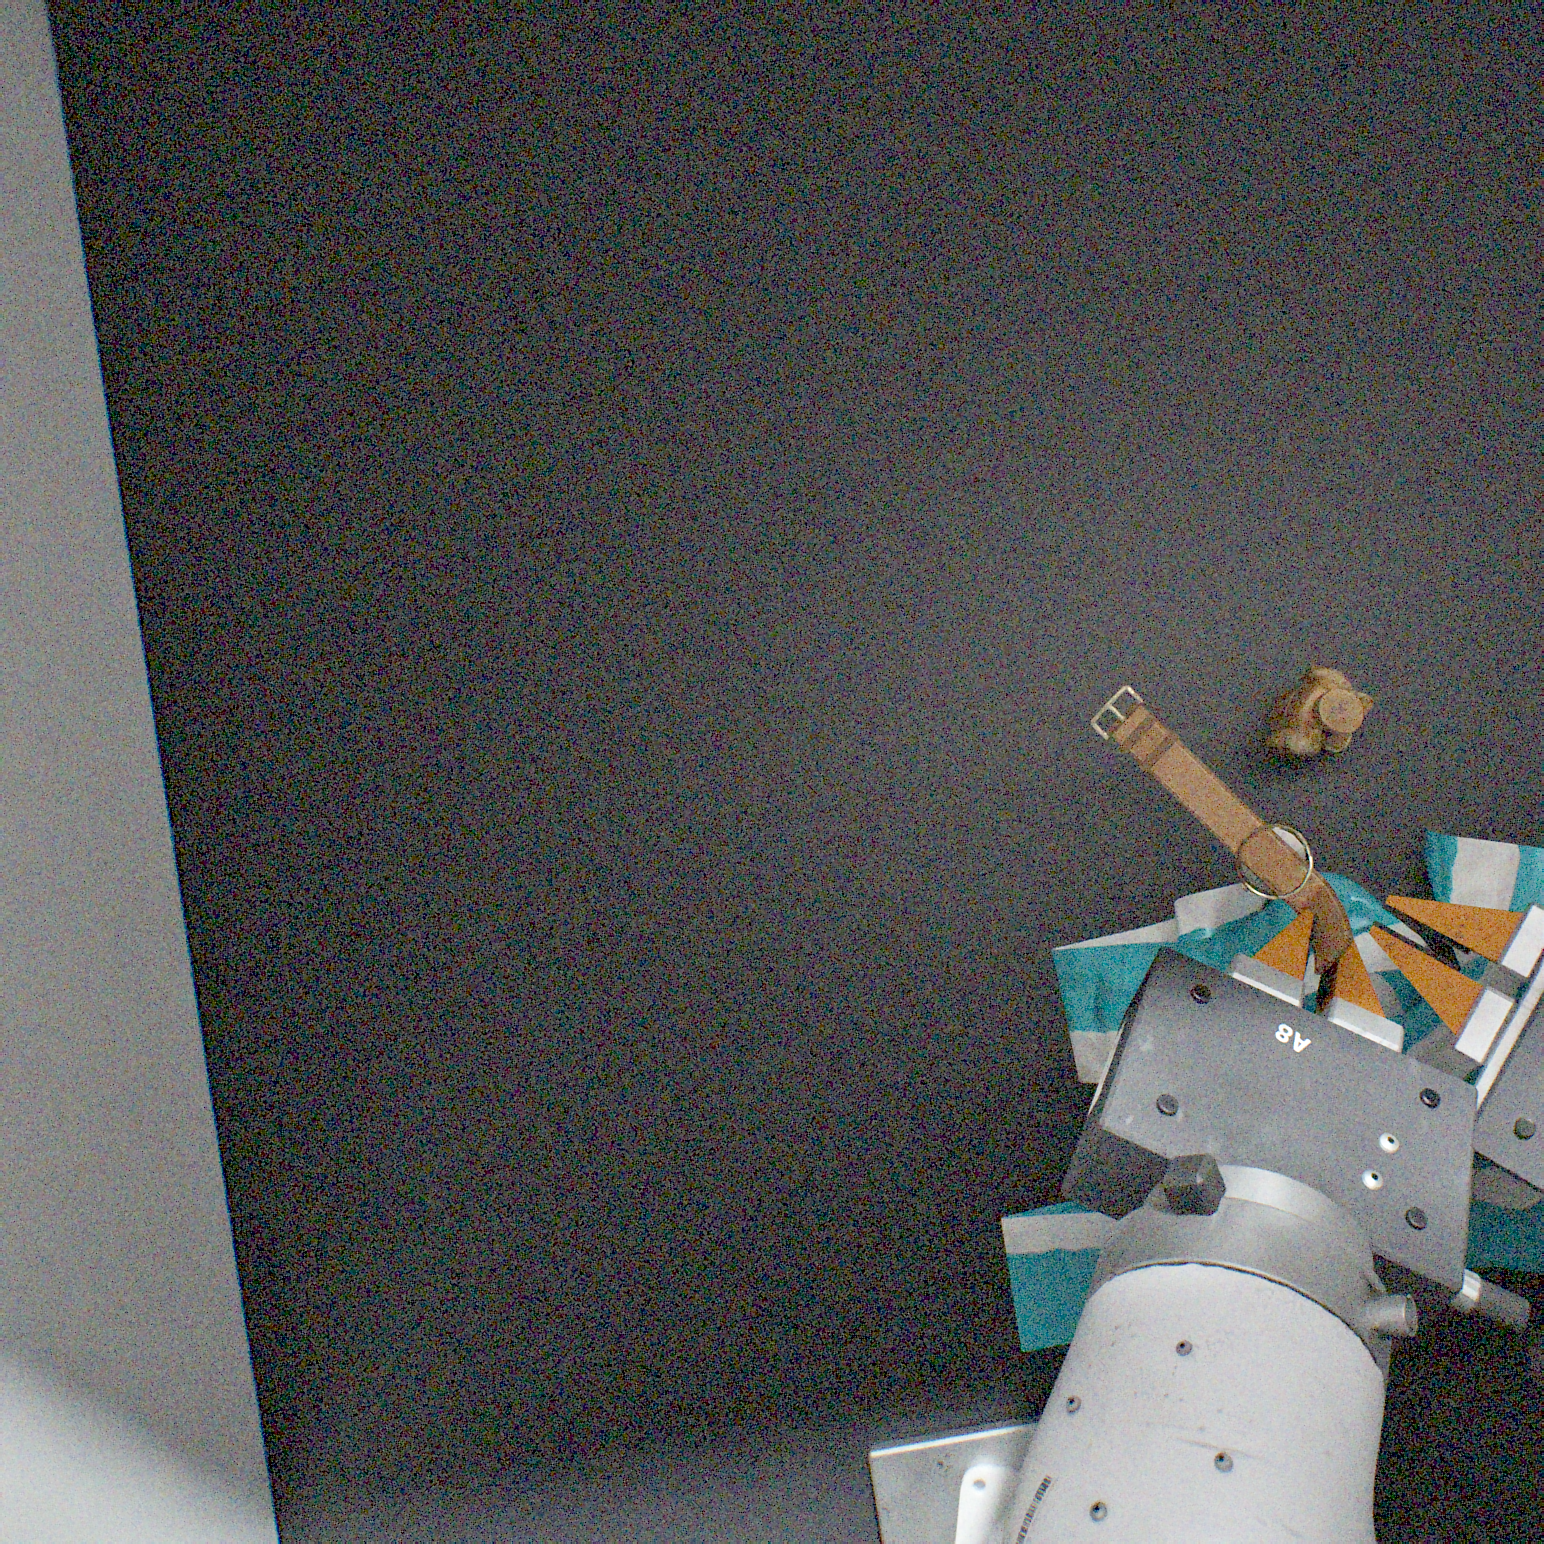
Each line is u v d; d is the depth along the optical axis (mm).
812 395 648
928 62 653
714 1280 634
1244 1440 300
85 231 649
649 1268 634
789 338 649
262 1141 635
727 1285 634
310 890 639
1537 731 644
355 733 642
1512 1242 607
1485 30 655
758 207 651
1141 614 645
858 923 640
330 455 646
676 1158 636
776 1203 635
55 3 653
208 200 650
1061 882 641
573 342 648
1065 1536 295
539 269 649
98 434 637
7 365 586
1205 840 641
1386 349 650
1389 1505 632
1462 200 652
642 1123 636
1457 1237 385
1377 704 644
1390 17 655
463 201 650
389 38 653
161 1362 575
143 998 602
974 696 643
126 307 648
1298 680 644
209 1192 623
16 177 612
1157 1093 389
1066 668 644
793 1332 633
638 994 638
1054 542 646
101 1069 570
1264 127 653
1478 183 652
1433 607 645
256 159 651
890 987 639
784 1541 630
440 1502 630
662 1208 635
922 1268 634
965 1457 621
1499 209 652
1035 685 644
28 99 629
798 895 640
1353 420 648
